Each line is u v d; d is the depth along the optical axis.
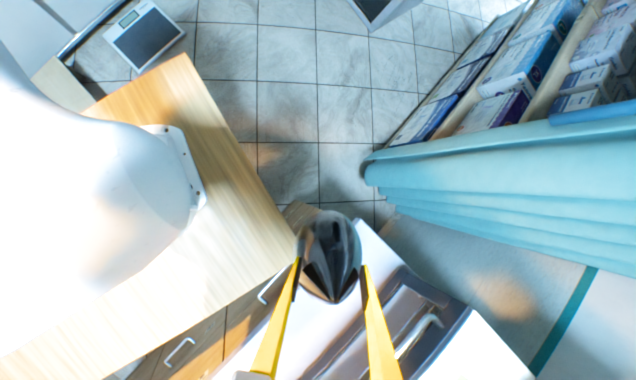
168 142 0.448
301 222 0.955
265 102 1.378
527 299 0.635
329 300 0.156
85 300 0.156
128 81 1.212
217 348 0.657
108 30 1.152
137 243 0.155
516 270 0.726
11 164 0.117
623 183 0.323
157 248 0.173
